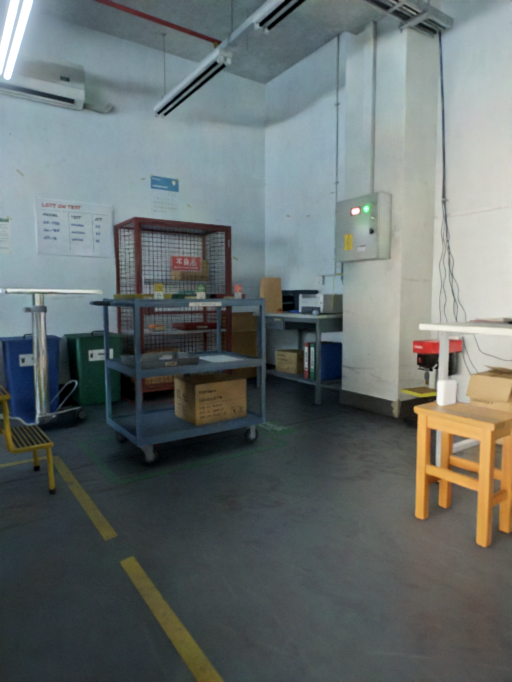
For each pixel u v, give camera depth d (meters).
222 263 4.912
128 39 4.166
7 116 3.688
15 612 1.278
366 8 3.134
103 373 3.810
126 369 2.414
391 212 3.271
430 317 3.471
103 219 4.160
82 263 4.098
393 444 2.728
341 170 4.172
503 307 3.028
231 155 4.880
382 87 3.282
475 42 3.088
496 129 3.004
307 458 2.495
